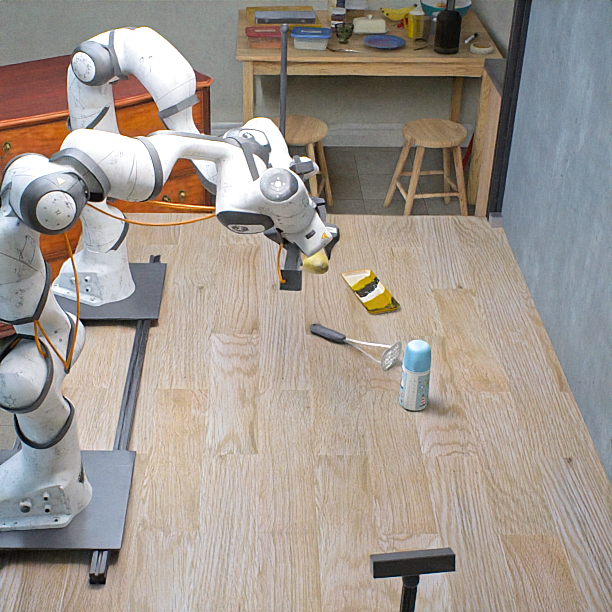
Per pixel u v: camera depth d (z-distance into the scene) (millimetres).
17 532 2040
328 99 5580
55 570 2004
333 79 5523
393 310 2812
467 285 2940
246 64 4729
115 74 2396
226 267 3015
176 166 4008
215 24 5368
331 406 2455
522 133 3007
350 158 5564
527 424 2403
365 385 2528
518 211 3045
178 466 2267
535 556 2047
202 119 3967
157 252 3088
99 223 2666
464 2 5184
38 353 1887
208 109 3970
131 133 3817
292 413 2431
